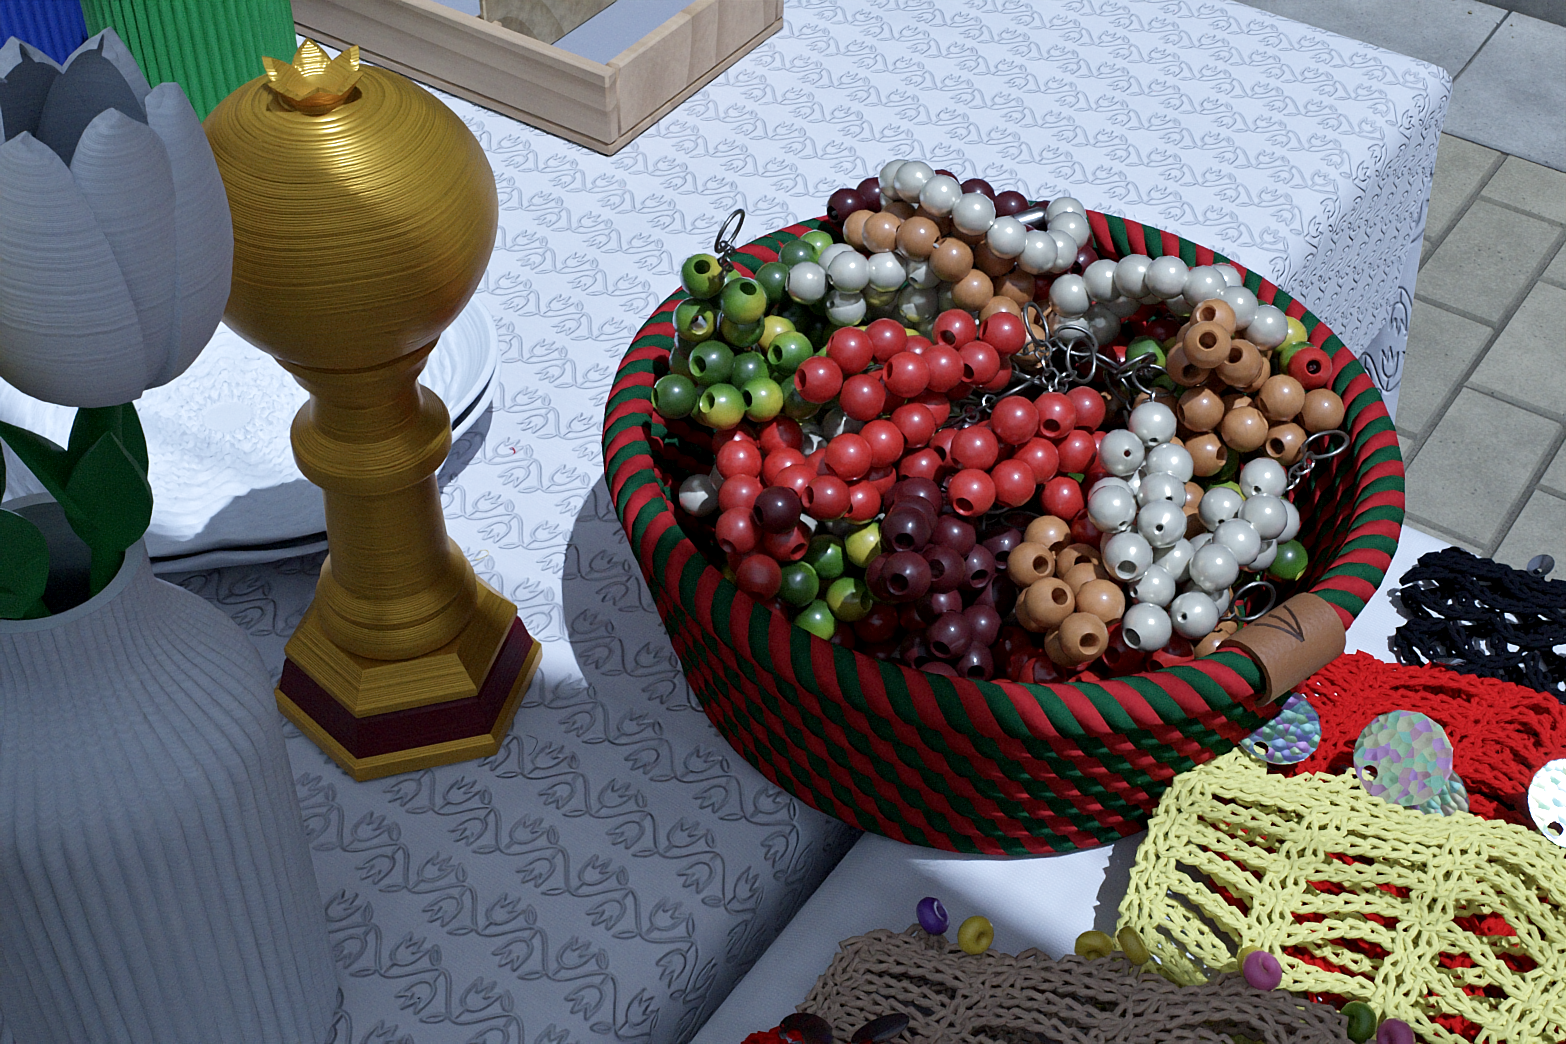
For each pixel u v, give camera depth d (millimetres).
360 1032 465
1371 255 804
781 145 742
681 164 733
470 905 492
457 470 609
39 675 360
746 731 508
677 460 539
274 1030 432
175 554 543
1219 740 475
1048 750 453
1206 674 450
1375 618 569
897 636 523
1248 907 476
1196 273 511
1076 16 816
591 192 718
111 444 337
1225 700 452
